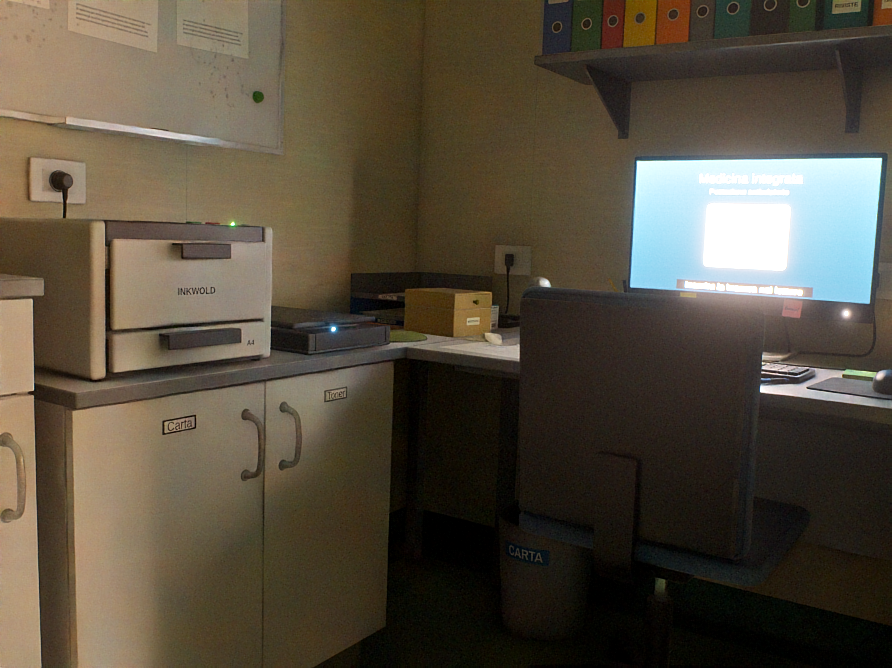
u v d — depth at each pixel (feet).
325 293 7.730
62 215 5.532
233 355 4.845
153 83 5.968
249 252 4.872
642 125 7.394
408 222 8.666
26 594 4.020
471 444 8.627
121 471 4.253
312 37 7.277
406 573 8.163
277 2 6.858
